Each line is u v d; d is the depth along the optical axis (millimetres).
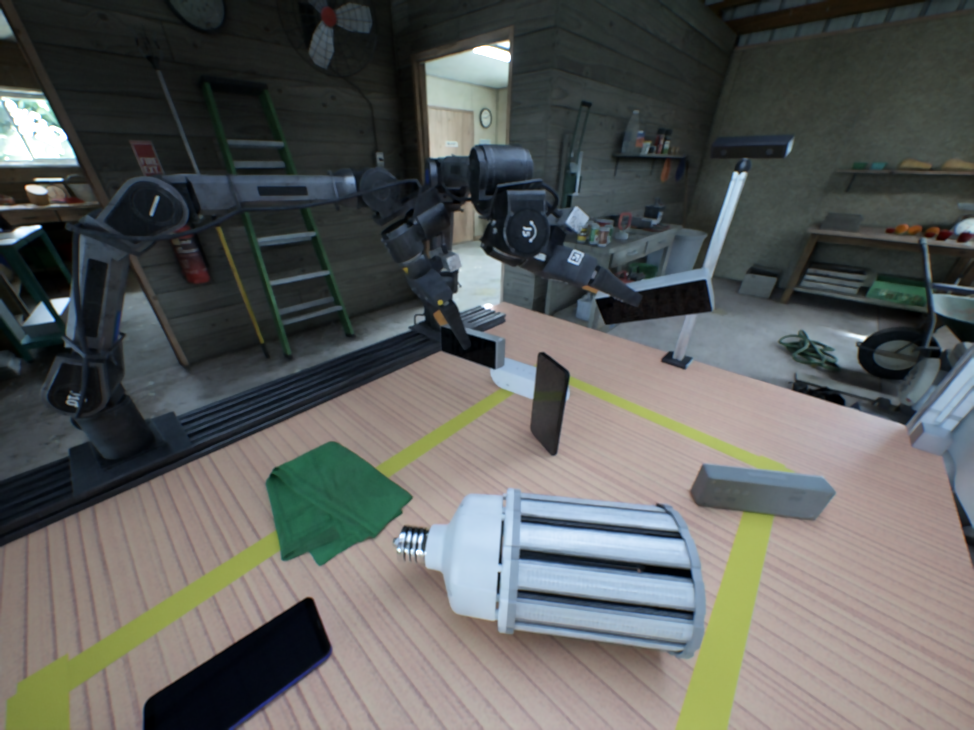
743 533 481
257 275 2821
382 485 531
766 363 2779
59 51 1807
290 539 459
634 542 327
